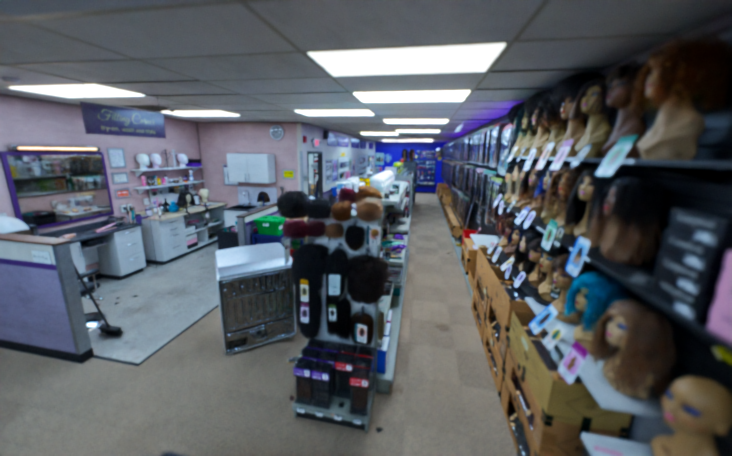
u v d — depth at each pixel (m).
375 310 2.355
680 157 1.262
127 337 3.217
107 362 2.838
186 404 2.390
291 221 2.214
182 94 3.274
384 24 1.374
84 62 2.079
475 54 1.748
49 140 3.899
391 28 1.416
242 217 4.163
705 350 1.214
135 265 4.772
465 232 5.822
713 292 0.946
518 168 3.011
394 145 15.283
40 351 2.903
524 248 2.691
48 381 2.594
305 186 6.391
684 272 1.021
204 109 4.432
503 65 1.969
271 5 1.217
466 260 4.875
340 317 2.368
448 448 2.078
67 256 2.643
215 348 3.070
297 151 6.096
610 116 1.848
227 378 2.671
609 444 1.269
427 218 9.464
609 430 1.611
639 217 1.402
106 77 2.545
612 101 1.537
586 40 1.504
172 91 3.108
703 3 1.132
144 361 2.860
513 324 2.280
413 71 2.138
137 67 2.196
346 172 9.597
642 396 1.367
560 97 2.067
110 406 2.357
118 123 3.043
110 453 1.995
